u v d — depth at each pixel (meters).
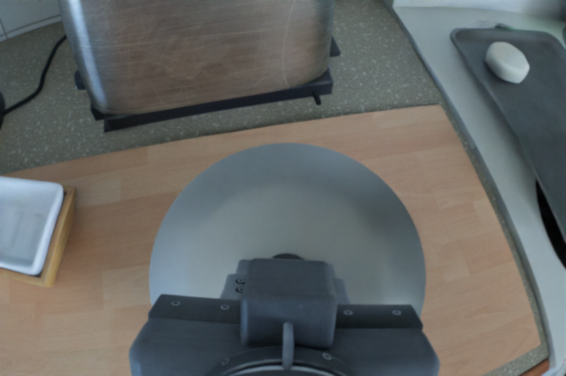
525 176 0.410
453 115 0.466
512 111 0.440
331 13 0.377
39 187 0.336
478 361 0.310
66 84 0.473
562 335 0.312
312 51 0.398
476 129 0.442
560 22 0.605
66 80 0.477
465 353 0.314
